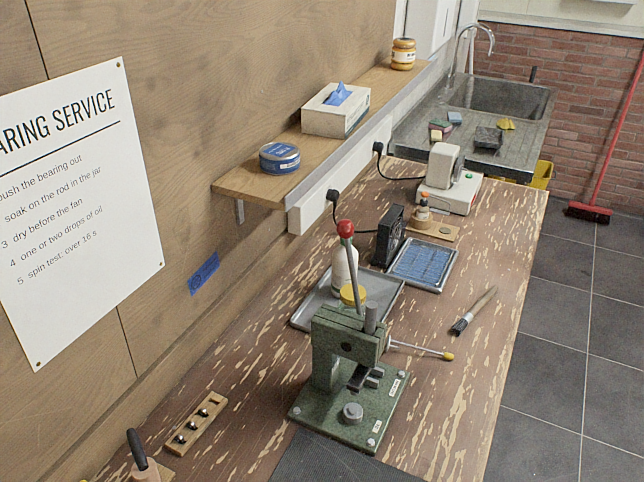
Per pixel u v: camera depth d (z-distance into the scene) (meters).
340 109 1.249
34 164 0.678
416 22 1.974
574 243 3.223
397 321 1.335
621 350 2.483
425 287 1.432
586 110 3.318
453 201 1.750
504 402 2.218
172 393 1.134
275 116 1.237
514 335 1.303
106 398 0.945
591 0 3.122
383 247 1.479
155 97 0.851
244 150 1.150
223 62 0.993
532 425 2.127
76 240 0.778
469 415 1.103
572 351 2.471
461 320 1.313
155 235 0.944
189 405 1.109
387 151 2.308
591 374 2.357
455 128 2.418
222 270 1.204
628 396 2.259
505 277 1.495
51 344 0.788
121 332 0.933
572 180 3.593
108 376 0.933
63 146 0.712
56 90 0.678
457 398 1.139
